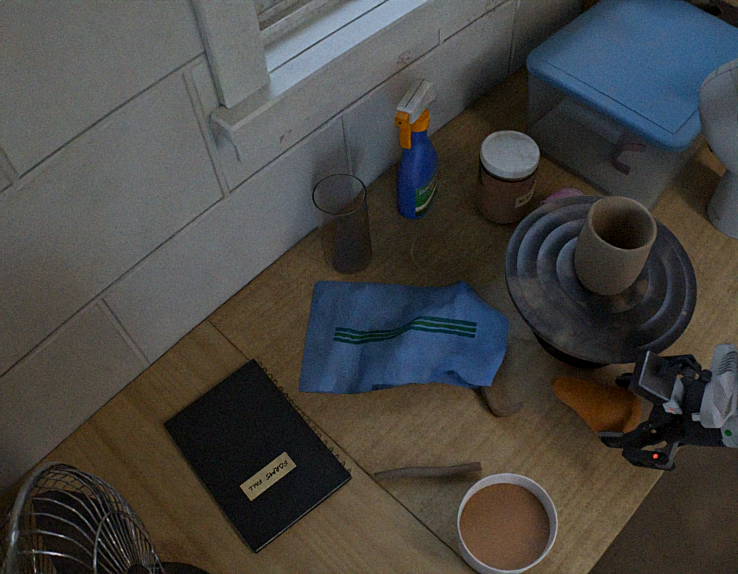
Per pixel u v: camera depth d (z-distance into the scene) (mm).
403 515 752
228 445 793
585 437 796
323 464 777
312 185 922
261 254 927
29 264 616
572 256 807
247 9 620
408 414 822
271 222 900
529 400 827
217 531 745
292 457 783
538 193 1014
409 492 767
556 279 789
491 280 928
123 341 802
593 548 720
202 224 793
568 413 815
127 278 743
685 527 1507
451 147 1073
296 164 866
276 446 791
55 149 565
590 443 791
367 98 896
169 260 784
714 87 433
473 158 1058
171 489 774
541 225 834
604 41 953
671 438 667
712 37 964
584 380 839
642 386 636
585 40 954
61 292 672
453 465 784
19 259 602
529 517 698
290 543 737
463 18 951
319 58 732
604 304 767
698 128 847
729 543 1474
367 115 921
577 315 760
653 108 867
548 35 1199
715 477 1572
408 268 944
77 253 660
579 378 840
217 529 747
